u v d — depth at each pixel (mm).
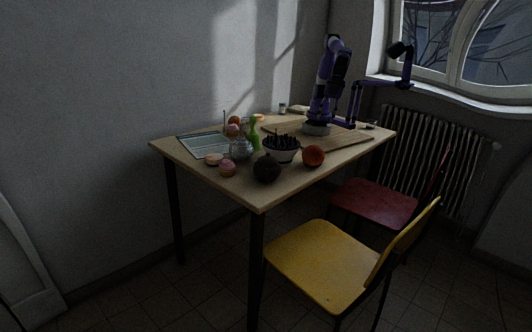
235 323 1259
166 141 1239
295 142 1032
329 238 1149
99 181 1170
